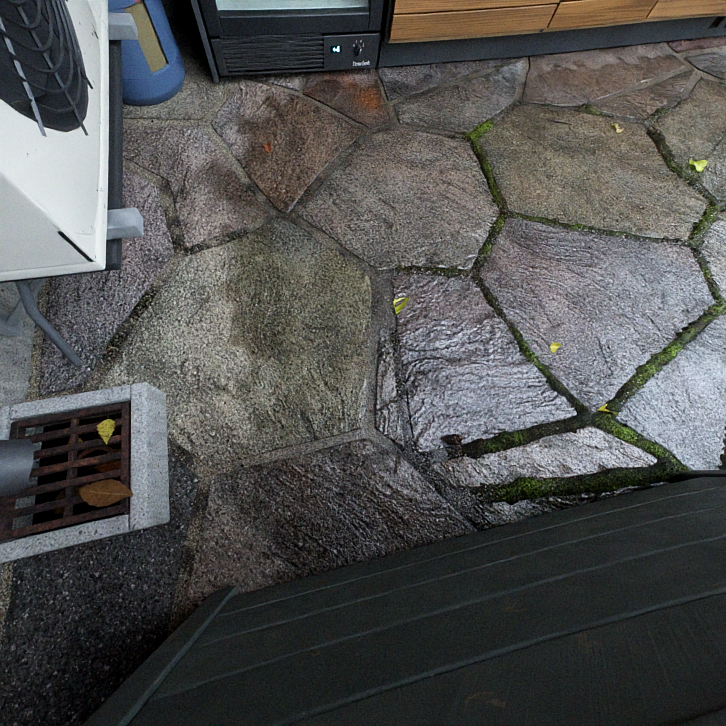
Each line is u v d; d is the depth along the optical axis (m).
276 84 1.202
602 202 1.098
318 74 1.232
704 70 1.378
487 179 1.099
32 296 0.596
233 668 0.345
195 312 0.864
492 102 1.240
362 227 0.995
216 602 0.569
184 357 0.820
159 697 0.330
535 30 1.220
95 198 0.486
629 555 0.405
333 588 0.523
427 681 0.257
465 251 0.989
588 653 0.251
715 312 0.963
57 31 0.469
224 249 0.938
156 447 0.688
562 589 0.354
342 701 0.258
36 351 0.805
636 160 1.178
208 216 0.973
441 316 0.906
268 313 0.877
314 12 1.053
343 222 0.997
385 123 1.164
